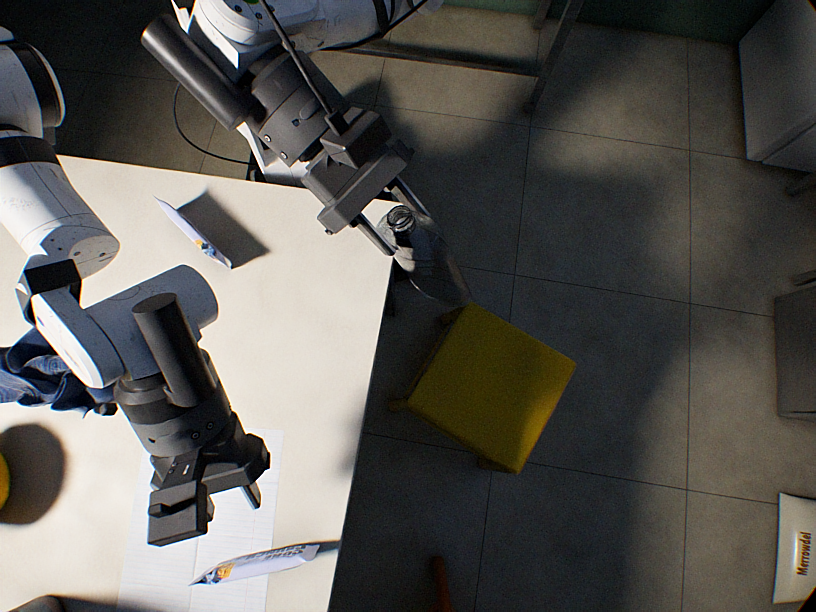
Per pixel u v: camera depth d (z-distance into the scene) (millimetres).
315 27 391
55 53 1709
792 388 1232
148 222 695
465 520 1243
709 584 1181
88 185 716
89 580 566
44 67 367
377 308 649
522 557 1215
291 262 671
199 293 380
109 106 1634
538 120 1565
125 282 671
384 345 1376
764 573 1181
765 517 1219
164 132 1596
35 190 344
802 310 1241
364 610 1192
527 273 1422
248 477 435
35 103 368
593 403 1314
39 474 602
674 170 1502
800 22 1247
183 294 369
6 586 564
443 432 1107
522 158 1528
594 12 1619
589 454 1278
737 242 1430
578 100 1583
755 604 1161
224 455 419
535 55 1638
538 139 1546
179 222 634
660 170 1504
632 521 1229
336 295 656
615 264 1422
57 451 609
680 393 1314
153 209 701
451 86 1611
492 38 1663
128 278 672
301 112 368
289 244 679
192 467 377
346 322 645
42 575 568
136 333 336
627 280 1408
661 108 1566
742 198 1470
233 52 345
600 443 1285
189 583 563
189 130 1595
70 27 1742
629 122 1555
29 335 619
